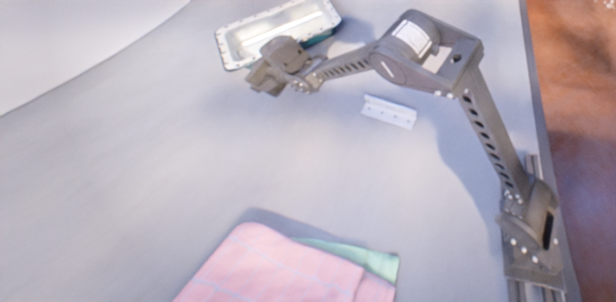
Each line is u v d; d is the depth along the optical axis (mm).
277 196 765
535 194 572
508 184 548
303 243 686
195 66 1007
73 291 734
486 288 667
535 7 2335
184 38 1081
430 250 696
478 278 674
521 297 640
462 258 689
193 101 930
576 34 2160
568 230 1401
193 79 976
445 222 726
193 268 715
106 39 1031
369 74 988
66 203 815
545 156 831
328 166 802
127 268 735
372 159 814
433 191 766
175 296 700
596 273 1335
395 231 715
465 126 878
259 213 748
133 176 826
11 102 954
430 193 763
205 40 1074
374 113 891
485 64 1022
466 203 751
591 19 2262
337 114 895
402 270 679
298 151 827
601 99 1823
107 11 1025
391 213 736
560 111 1764
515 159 513
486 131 449
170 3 1143
